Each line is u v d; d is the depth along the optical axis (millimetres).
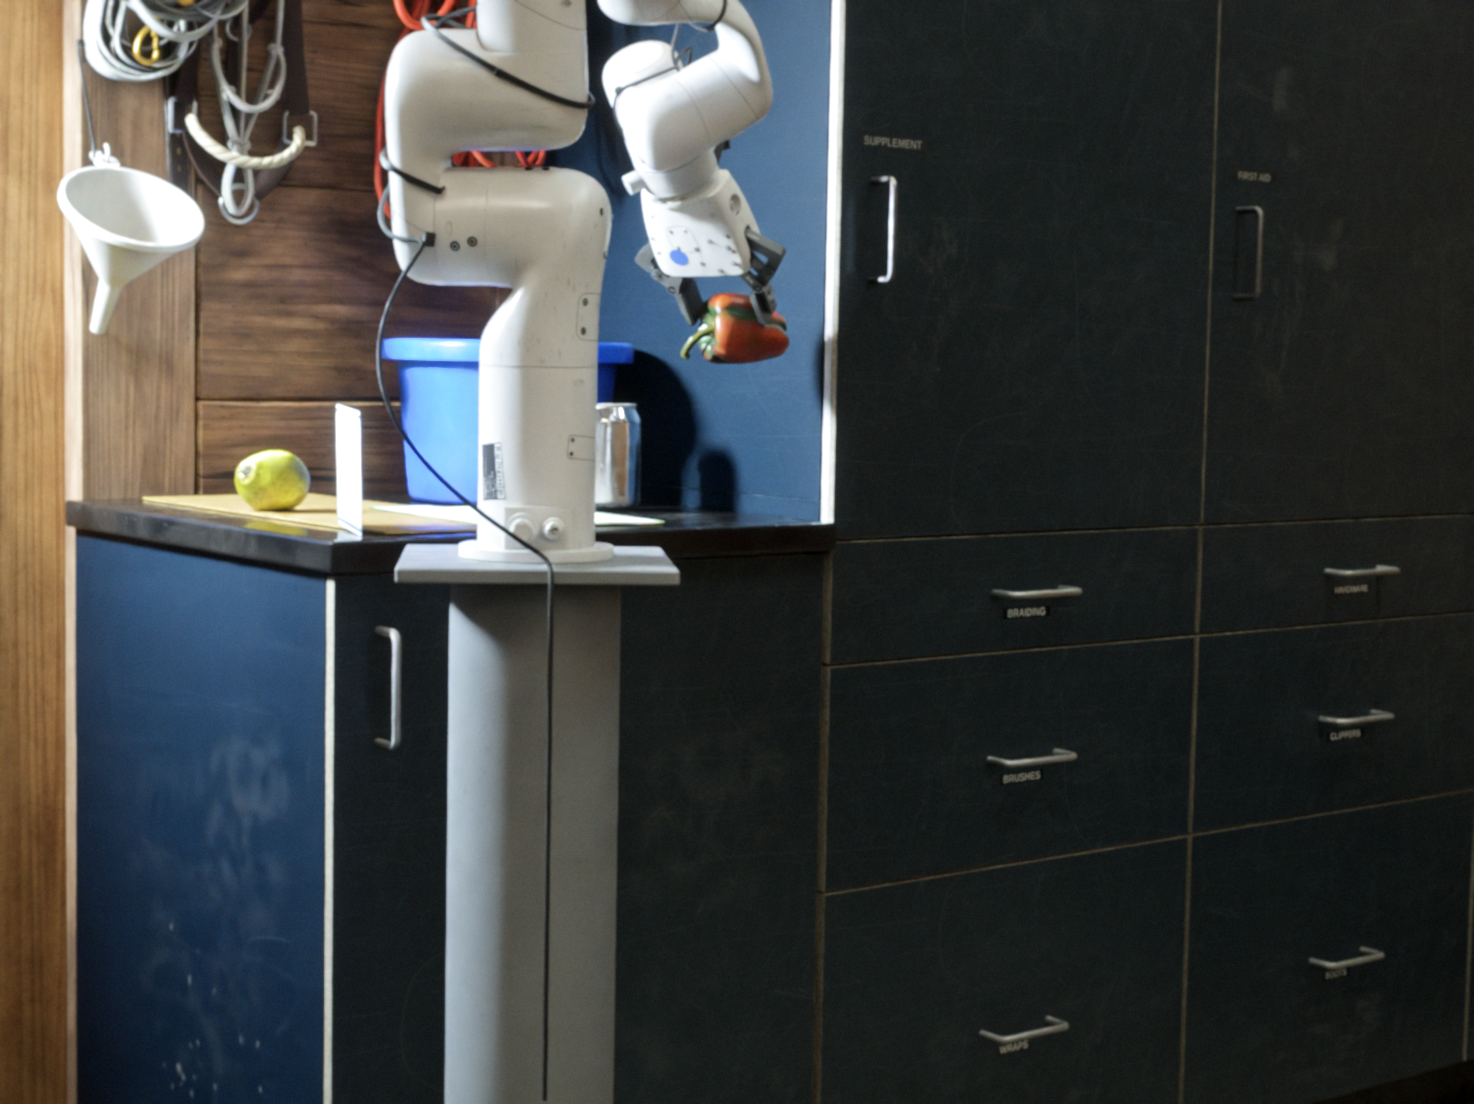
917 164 2464
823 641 2448
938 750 2545
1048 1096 2691
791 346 2472
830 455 2429
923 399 2494
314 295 2713
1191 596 2777
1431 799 3095
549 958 1877
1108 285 2652
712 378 2582
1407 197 2970
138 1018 2462
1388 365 2972
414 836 2159
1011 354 2568
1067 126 2594
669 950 2349
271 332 2683
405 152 1847
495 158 2850
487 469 1884
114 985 2509
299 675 2147
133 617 2438
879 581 2475
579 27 1833
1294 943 2943
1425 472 3035
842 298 2415
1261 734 2874
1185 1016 2827
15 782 2578
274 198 2673
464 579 1805
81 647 2550
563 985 1884
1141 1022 2779
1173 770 2780
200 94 2609
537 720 1860
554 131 1841
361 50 2725
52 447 2576
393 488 2794
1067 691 2661
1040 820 2650
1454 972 3156
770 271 2309
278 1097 2209
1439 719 3093
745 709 2385
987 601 2574
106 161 2514
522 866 1869
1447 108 3007
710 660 2353
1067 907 2687
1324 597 2928
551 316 1857
